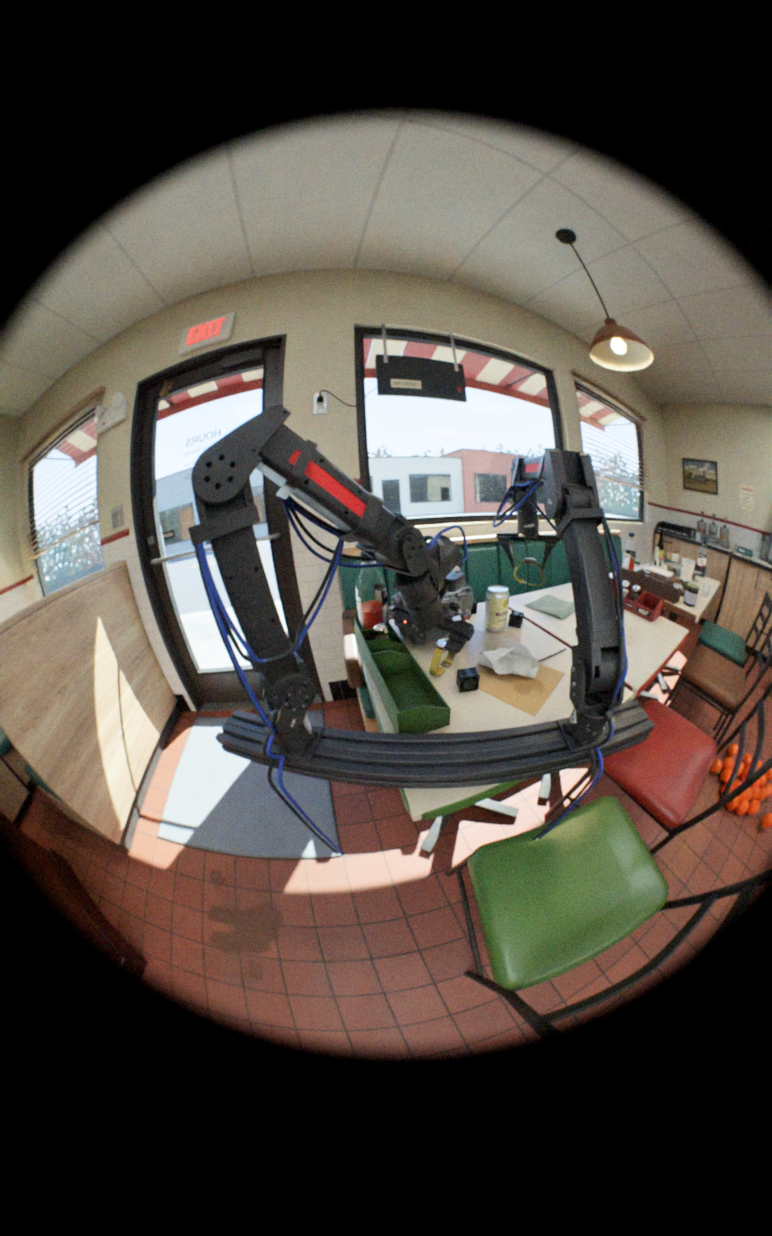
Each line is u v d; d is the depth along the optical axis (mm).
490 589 694
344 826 715
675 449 1704
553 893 170
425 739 344
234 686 1356
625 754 433
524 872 243
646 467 1782
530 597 919
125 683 729
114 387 506
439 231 399
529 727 334
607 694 275
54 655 296
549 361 1192
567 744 280
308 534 359
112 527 797
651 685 1124
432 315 946
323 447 1080
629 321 643
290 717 283
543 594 935
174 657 1138
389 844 641
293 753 304
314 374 943
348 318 859
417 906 374
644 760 380
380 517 325
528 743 306
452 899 389
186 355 657
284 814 725
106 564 831
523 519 588
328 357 926
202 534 192
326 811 773
